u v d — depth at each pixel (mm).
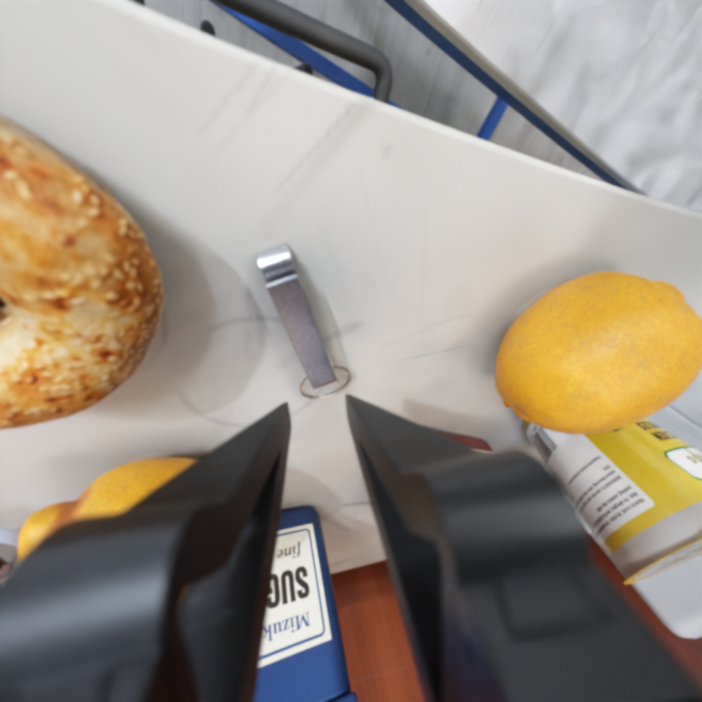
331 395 178
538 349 149
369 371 179
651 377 131
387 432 80
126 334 93
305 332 135
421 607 67
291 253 126
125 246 83
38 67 81
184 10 634
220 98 93
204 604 69
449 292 162
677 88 285
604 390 136
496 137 955
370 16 717
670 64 271
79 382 95
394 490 66
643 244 184
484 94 877
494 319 184
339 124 105
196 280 121
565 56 243
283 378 163
